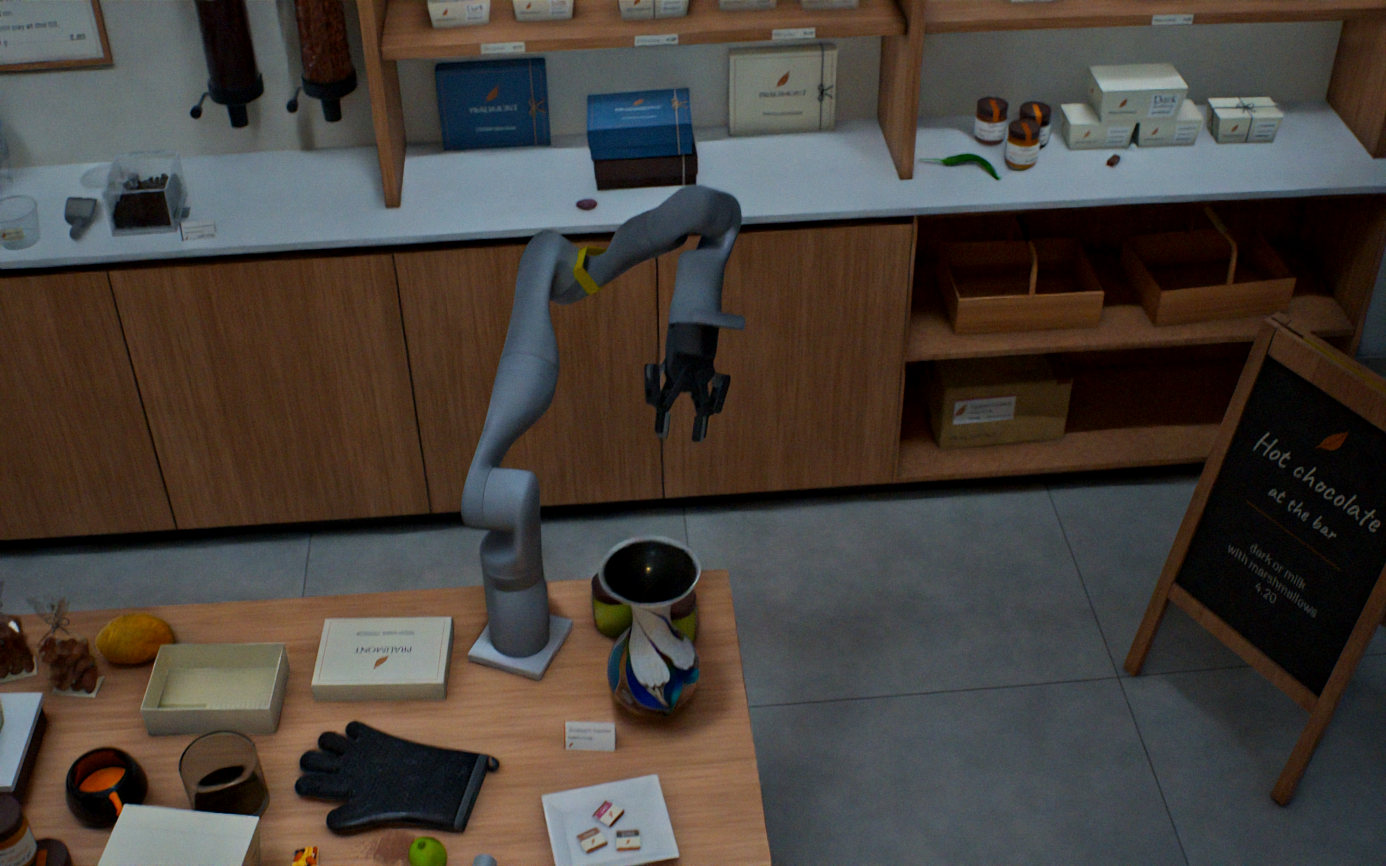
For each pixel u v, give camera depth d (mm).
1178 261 4024
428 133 3724
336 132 3701
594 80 3679
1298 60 3797
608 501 3947
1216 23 3434
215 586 3850
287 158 3686
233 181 3611
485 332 3611
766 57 3625
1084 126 3631
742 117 3713
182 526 3878
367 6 3223
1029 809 3325
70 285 3439
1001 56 3729
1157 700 3547
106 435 3692
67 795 2313
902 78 3471
